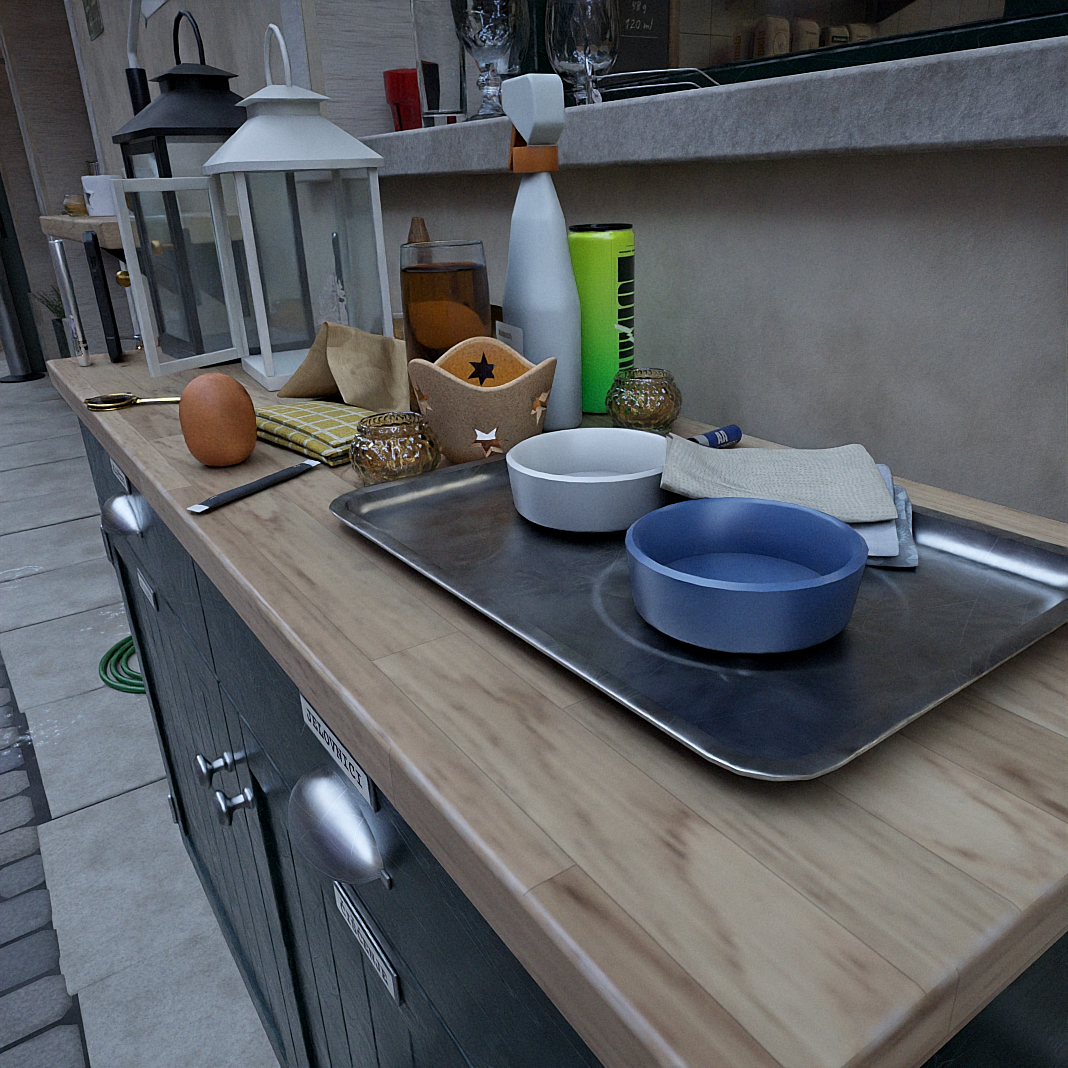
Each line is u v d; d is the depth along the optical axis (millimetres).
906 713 304
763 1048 207
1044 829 271
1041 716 326
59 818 1652
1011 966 249
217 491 604
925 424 594
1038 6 797
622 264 712
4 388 5412
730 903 248
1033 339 521
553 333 674
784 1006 217
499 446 634
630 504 487
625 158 730
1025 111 466
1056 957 285
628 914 246
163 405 854
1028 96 463
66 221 1825
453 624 411
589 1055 289
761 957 231
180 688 1001
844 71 548
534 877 260
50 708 2006
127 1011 1256
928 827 274
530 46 1405
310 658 388
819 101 567
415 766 312
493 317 814
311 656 389
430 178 1064
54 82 3940
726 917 244
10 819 1656
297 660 405
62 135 4016
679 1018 215
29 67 3873
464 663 377
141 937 1381
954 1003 231
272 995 996
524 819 284
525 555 480
